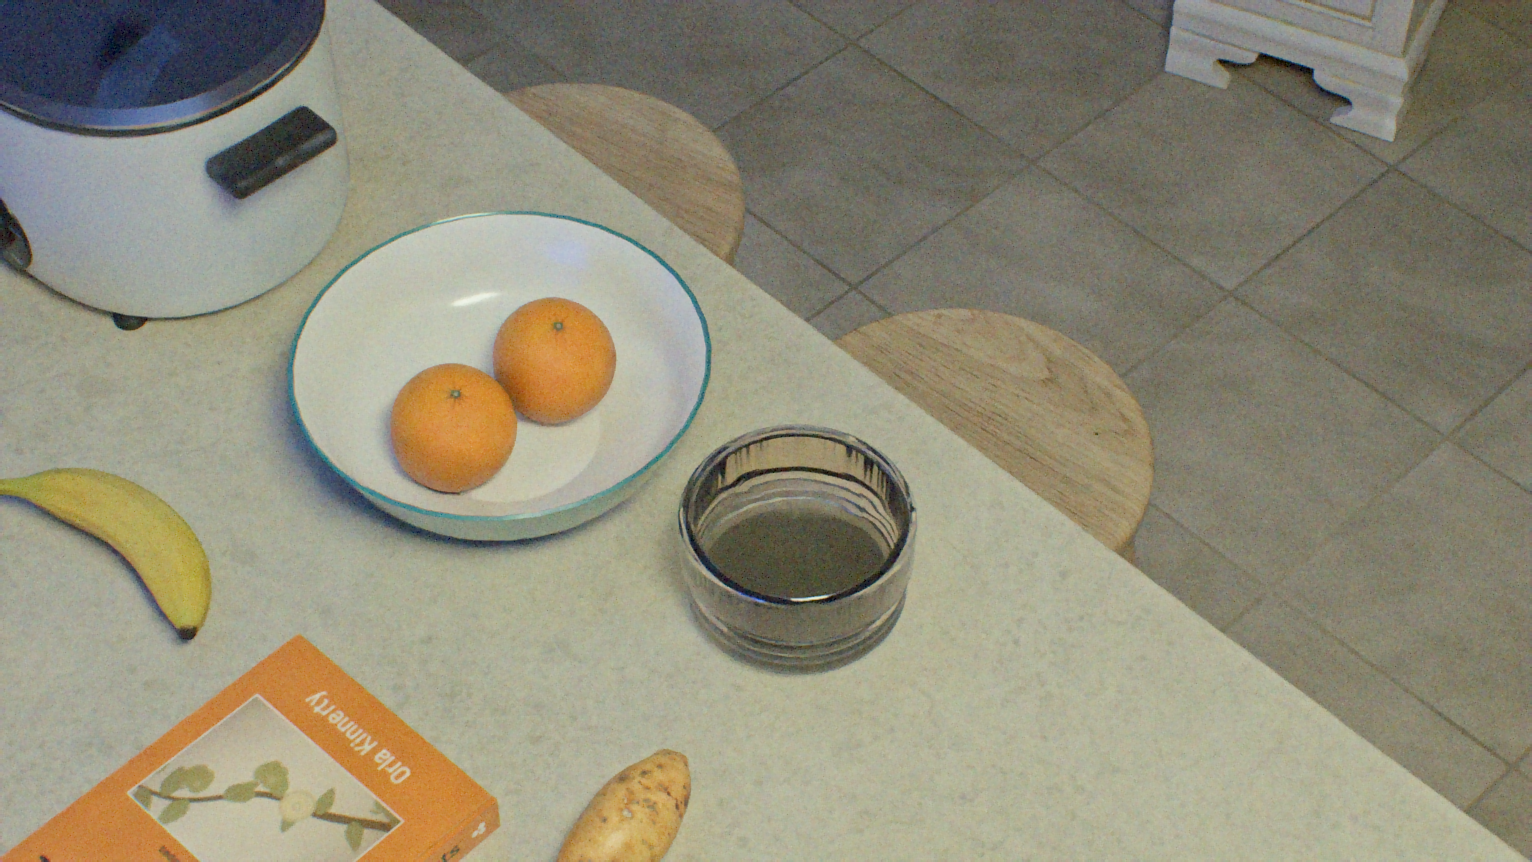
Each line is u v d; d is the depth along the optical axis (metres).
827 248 3.118
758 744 1.545
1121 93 3.300
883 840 1.502
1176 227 3.142
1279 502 2.862
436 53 1.949
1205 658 1.587
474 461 1.622
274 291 1.788
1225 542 2.826
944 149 3.231
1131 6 3.410
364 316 1.709
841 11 3.403
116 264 1.713
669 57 3.343
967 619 1.606
